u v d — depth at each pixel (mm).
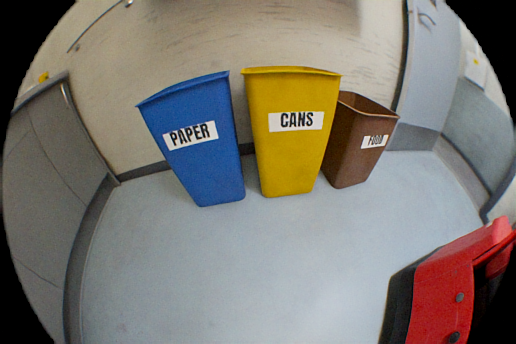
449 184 504
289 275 395
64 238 231
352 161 474
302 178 531
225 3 260
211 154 415
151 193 680
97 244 444
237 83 542
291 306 328
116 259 410
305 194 603
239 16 317
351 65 489
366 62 463
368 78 531
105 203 633
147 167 753
